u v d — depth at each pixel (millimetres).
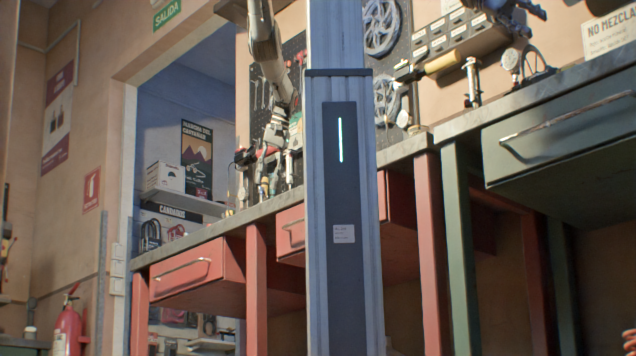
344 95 1697
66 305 4432
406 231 2121
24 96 5398
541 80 1749
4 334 4473
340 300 1577
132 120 4819
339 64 1732
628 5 2286
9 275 5067
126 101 4814
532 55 2511
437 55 2632
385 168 2084
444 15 2633
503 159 1798
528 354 2351
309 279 1587
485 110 1848
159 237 5757
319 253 1602
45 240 5081
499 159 1806
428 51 2279
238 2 3476
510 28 1913
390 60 2960
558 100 1715
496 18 1964
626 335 1642
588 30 2371
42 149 5351
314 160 1660
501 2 1945
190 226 6207
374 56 3003
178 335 5915
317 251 1608
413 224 2116
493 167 1815
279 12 3570
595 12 2367
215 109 6679
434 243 1919
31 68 5480
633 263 2156
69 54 5275
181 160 6293
